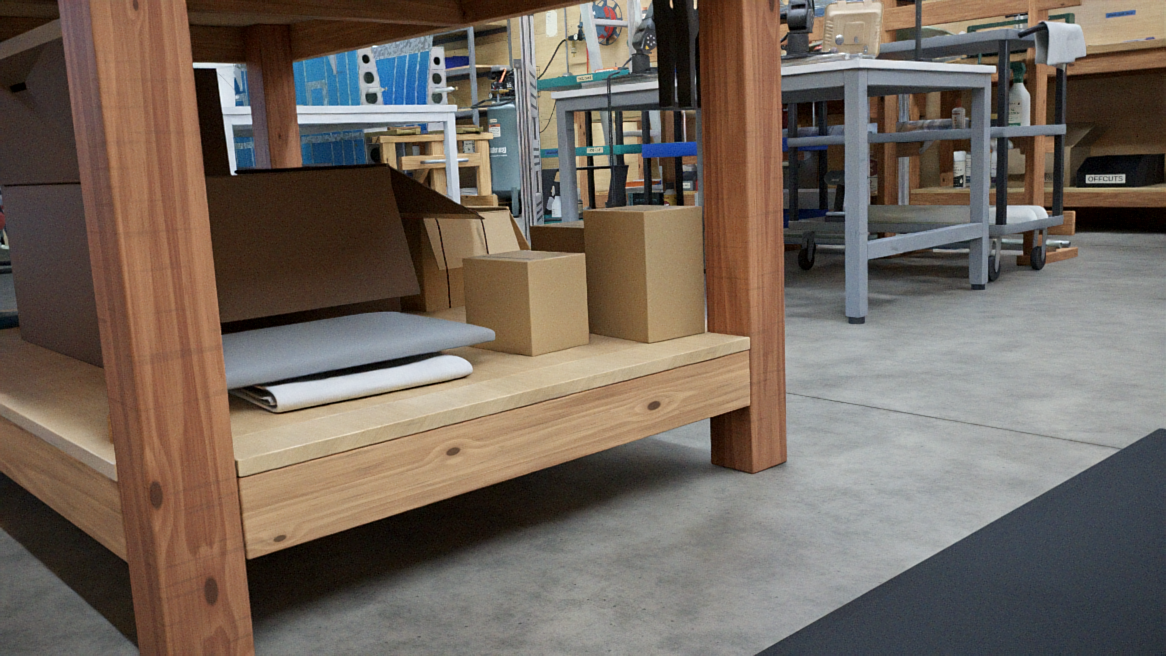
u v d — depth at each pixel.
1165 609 1.091
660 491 1.578
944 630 1.068
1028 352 2.446
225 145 2.149
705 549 1.342
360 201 1.669
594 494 1.579
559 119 3.642
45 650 1.145
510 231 2.121
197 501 1.033
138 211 0.969
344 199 1.652
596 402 1.391
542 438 1.333
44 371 1.594
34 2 1.636
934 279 3.769
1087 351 2.426
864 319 2.936
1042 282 3.566
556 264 1.542
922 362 2.392
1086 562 1.218
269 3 1.870
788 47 3.010
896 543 1.332
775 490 1.558
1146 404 1.939
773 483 1.590
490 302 1.572
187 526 1.028
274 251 1.554
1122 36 5.526
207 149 2.124
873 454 1.712
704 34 1.580
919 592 1.160
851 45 3.276
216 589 1.054
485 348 1.597
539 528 1.446
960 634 1.058
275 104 2.685
